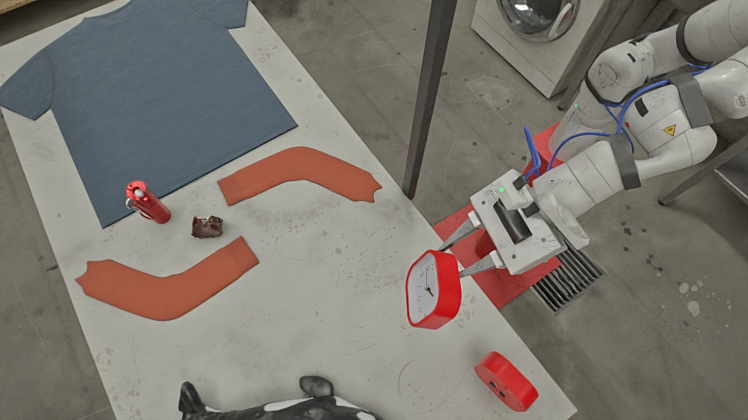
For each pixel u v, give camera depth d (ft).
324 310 3.050
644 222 6.113
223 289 3.108
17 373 5.140
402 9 7.966
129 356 2.898
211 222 3.115
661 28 6.728
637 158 6.587
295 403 2.624
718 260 5.872
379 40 7.612
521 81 7.235
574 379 5.186
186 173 3.508
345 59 7.406
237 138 3.665
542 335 5.411
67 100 3.827
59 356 5.234
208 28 4.234
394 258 3.225
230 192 3.436
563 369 5.235
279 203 3.416
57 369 5.168
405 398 2.804
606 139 6.736
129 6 4.361
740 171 5.261
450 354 2.928
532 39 6.432
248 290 3.107
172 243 3.258
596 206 6.217
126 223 3.326
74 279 3.126
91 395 5.047
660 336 5.417
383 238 3.295
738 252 5.926
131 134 3.673
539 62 6.754
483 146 6.651
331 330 2.990
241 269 3.156
